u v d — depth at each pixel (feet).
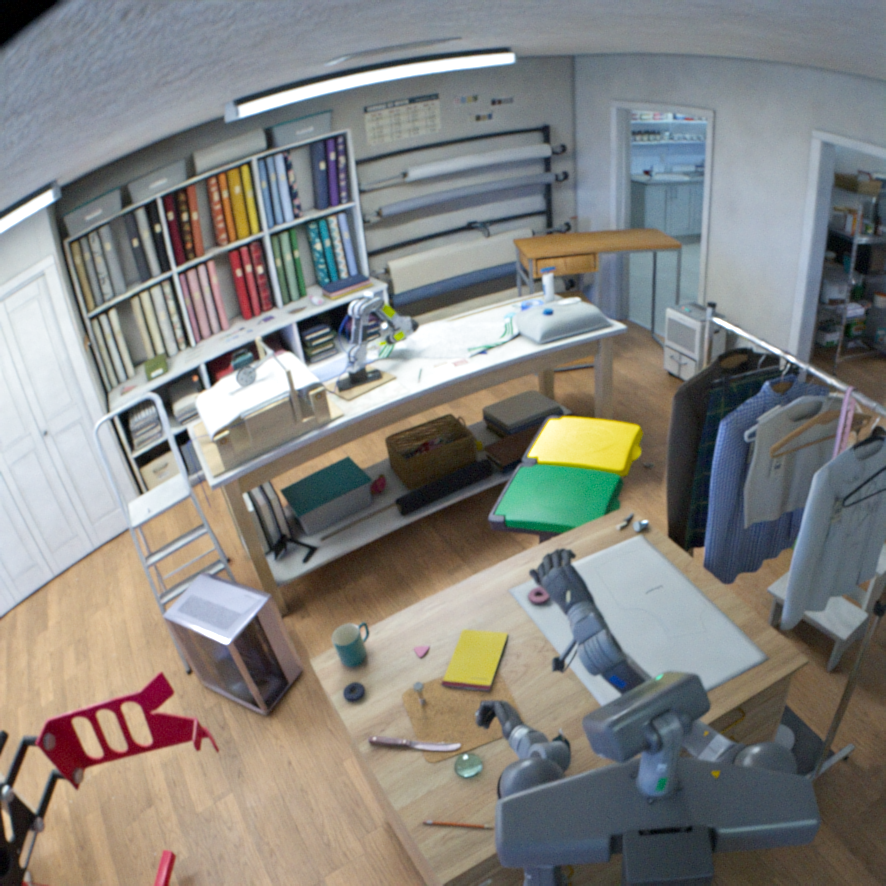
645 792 4.052
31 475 10.013
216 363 12.349
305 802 9.005
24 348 8.031
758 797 4.038
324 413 8.804
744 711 6.580
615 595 6.855
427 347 10.214
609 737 3.540
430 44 3.767
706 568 7.312
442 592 6.909
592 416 14.011
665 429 13.721
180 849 8.566
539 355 10.059
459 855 5.379
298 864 8.510
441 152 12.028
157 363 10.695
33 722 9.797
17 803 4.749
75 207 7.625
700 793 4.055
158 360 10.786
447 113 11.145
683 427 6.513
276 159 9.375
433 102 10.696
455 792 5.679
